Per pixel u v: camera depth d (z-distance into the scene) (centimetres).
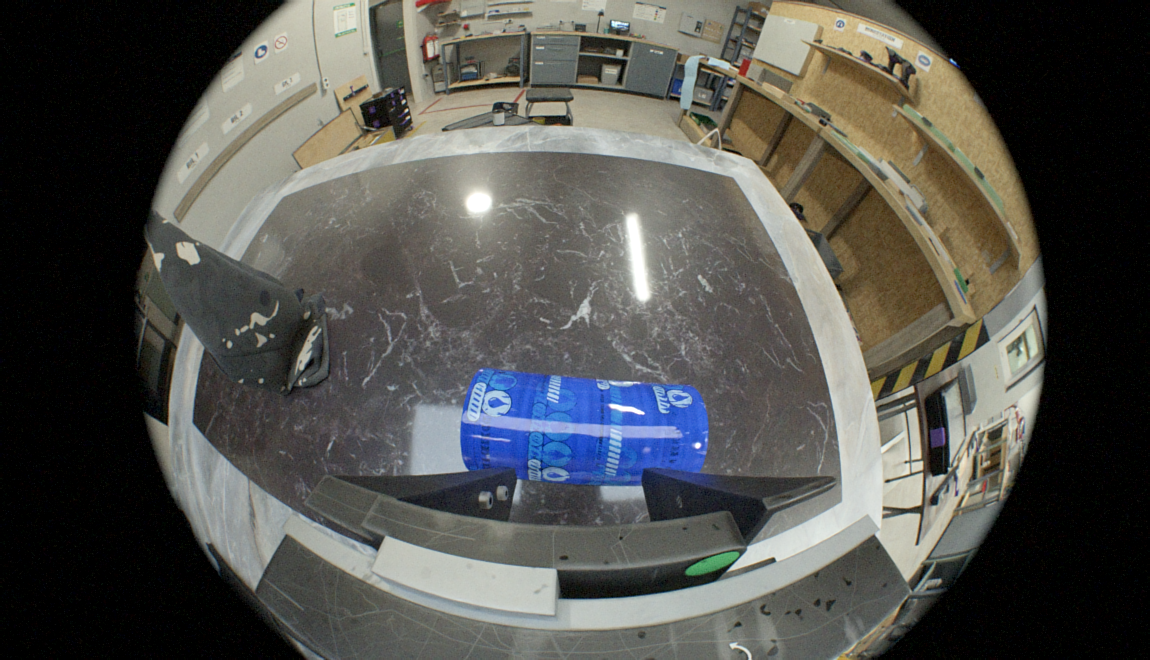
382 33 156.1
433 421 18.8
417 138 40.9
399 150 38.5
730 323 26.1
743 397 22.5
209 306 6.7
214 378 13.2
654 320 25.3
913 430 97.9
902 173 60.3
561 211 31.2
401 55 212.1
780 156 164.1
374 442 17.1
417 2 106.3
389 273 24.8
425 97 252.7
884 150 70.8
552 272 26.7
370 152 38.7
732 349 24.7
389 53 195.1
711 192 37.6
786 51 101.3
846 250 119.7
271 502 10.4
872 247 99.2
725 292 28.0
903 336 53.5
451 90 275.1
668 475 8.6
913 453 89.0
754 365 24.1
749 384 23.1
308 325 19.9
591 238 29.4
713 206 35.7
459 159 36.0
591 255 28.2
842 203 116.0
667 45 207.5
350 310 22.2
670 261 29.1
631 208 32.8
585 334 23.9
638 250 29.3
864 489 17.8
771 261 31.7
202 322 6.0
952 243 44.3
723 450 20.0
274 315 14.1
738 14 161.9
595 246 28.9
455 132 41.9
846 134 94.1
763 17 142.8
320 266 24.3
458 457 17.8
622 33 228.2
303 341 18.9
